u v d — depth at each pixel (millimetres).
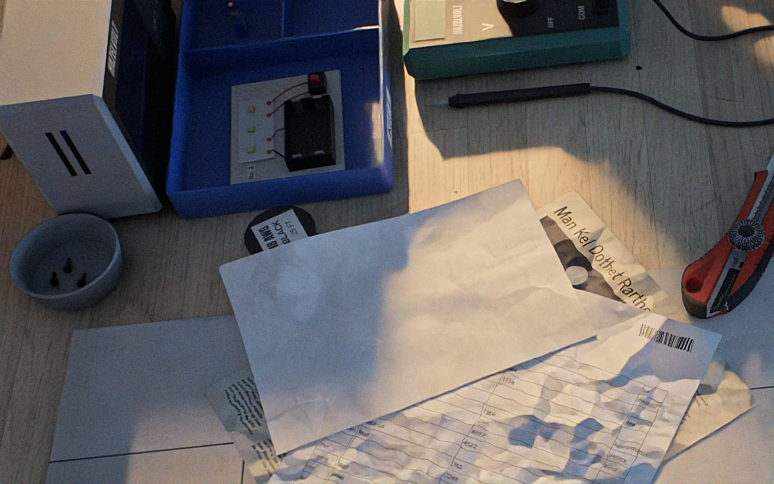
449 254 937
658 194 953
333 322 912
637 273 913
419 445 854
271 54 1041
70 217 957
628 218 943
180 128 1000
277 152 986
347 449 858
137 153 938
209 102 1033
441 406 868
